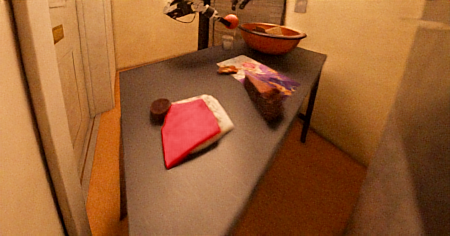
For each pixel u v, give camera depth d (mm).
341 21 806
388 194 269
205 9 582
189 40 2294
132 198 179
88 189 600
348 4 775
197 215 167
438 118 187
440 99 193
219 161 229
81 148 748
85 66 905
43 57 200
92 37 916
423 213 162
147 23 1799
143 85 425
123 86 415
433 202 153
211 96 388
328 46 866
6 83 150
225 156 238
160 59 2006
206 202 179
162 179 201
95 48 937
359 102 752
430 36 263
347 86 795
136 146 246
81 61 872
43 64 199
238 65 592
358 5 740
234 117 322
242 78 491
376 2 682
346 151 805
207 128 266
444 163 155
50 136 205
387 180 291
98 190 600
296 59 684
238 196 186
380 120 685
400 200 225
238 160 232
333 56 847
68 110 631
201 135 252
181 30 2160
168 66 555
